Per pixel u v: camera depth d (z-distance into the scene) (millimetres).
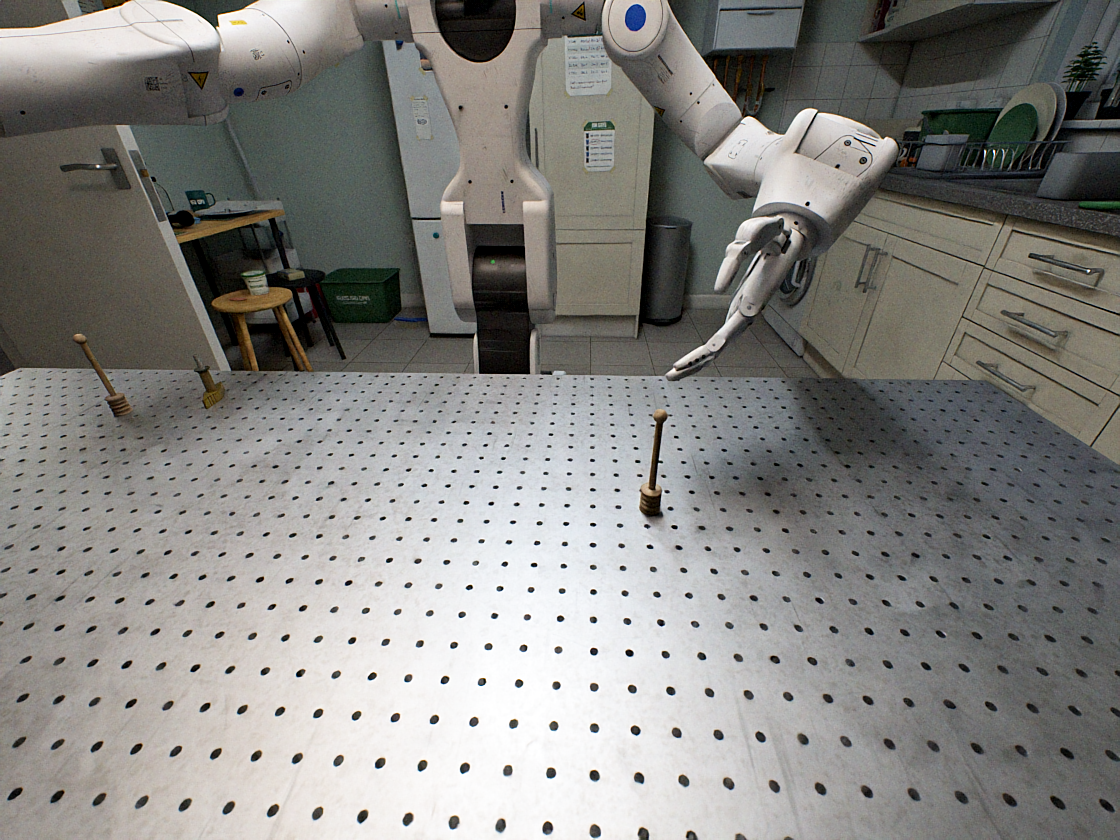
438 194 2427
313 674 322
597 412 614
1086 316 1048
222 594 379
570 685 313
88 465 530
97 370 594
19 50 430
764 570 392
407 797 262
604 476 501
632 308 2713
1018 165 1730
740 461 520
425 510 460
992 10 1842
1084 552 404
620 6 659
